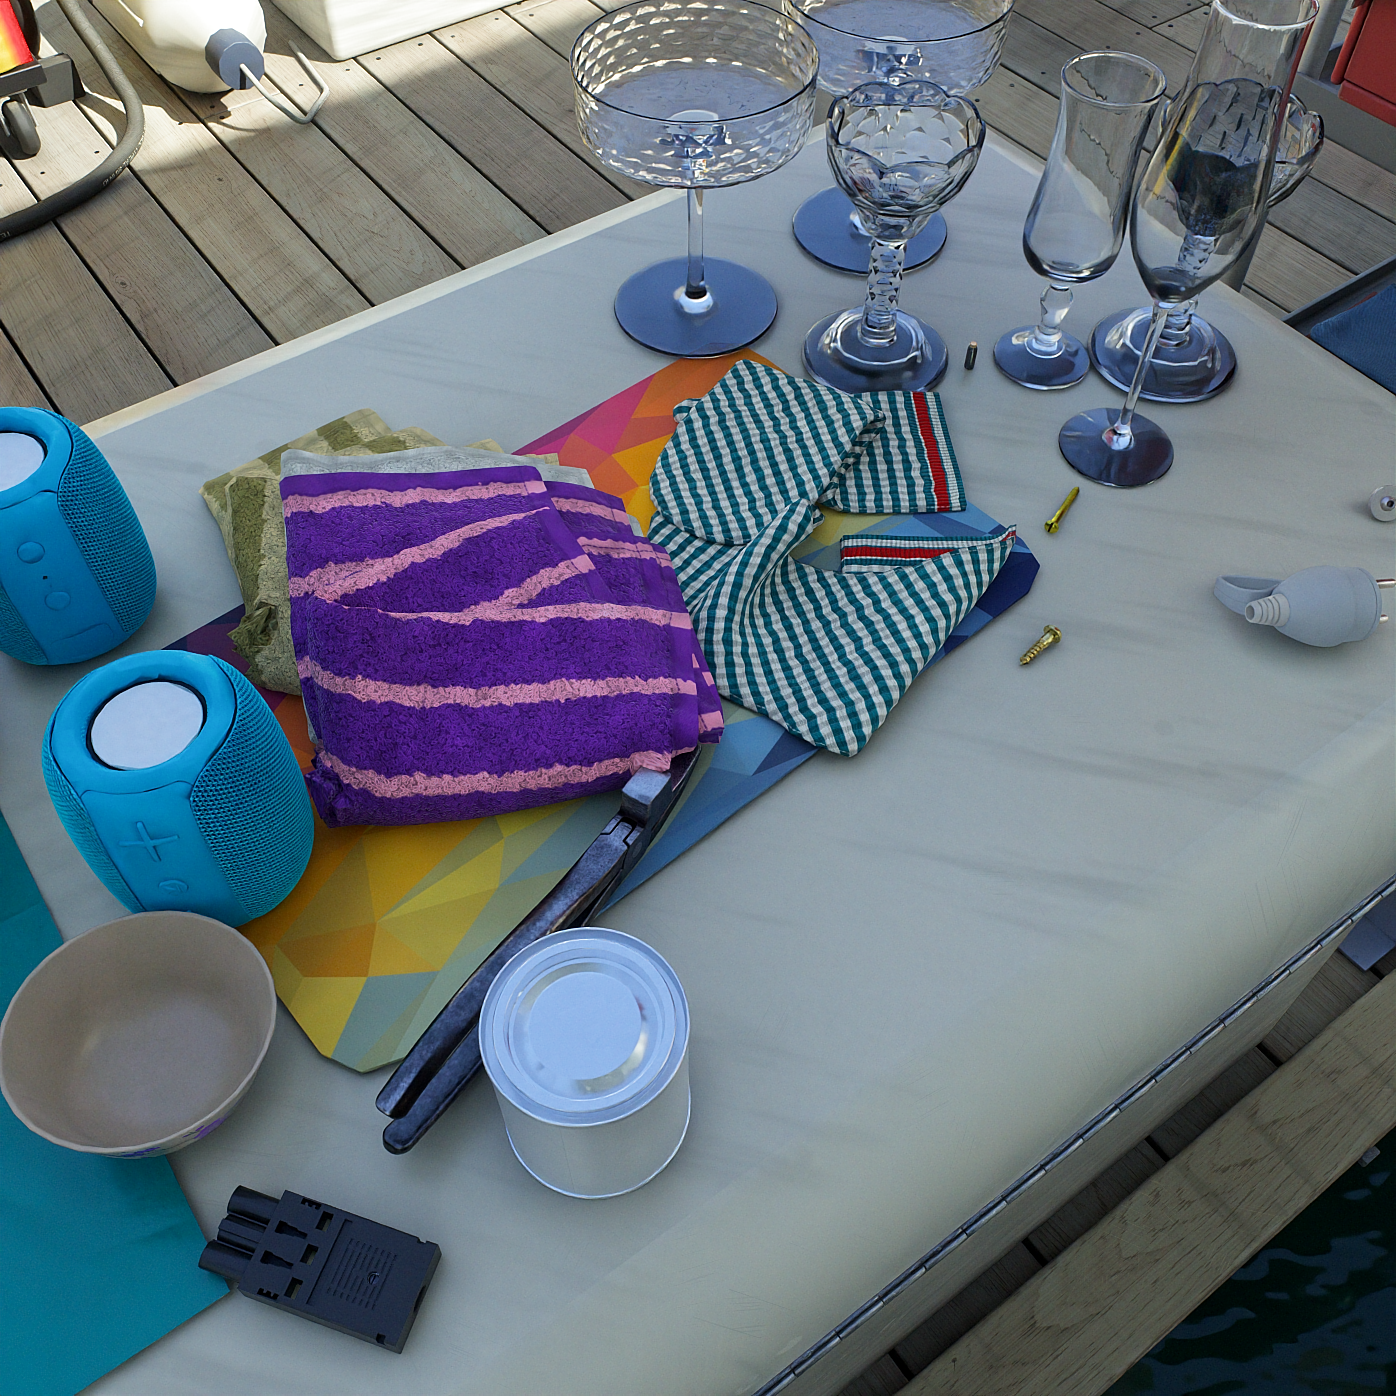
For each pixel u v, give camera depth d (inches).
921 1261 23.84
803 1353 22.77
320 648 22.47
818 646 26.11
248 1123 20.91
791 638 26.32
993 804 24.42
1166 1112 42.71
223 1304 19.35
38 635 24.83
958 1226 23.85
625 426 30.33
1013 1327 38.97
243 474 28.96
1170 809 24.40
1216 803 24.48
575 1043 18.42
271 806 20.95
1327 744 25.27
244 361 31.91
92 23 92.48
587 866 22.31
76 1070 20.64
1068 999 22.40
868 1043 21.75
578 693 23.19
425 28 90.61
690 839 23.75
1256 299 73.06
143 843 19.76
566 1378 18.96
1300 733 25.42
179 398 30.99
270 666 25.01
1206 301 33.14
